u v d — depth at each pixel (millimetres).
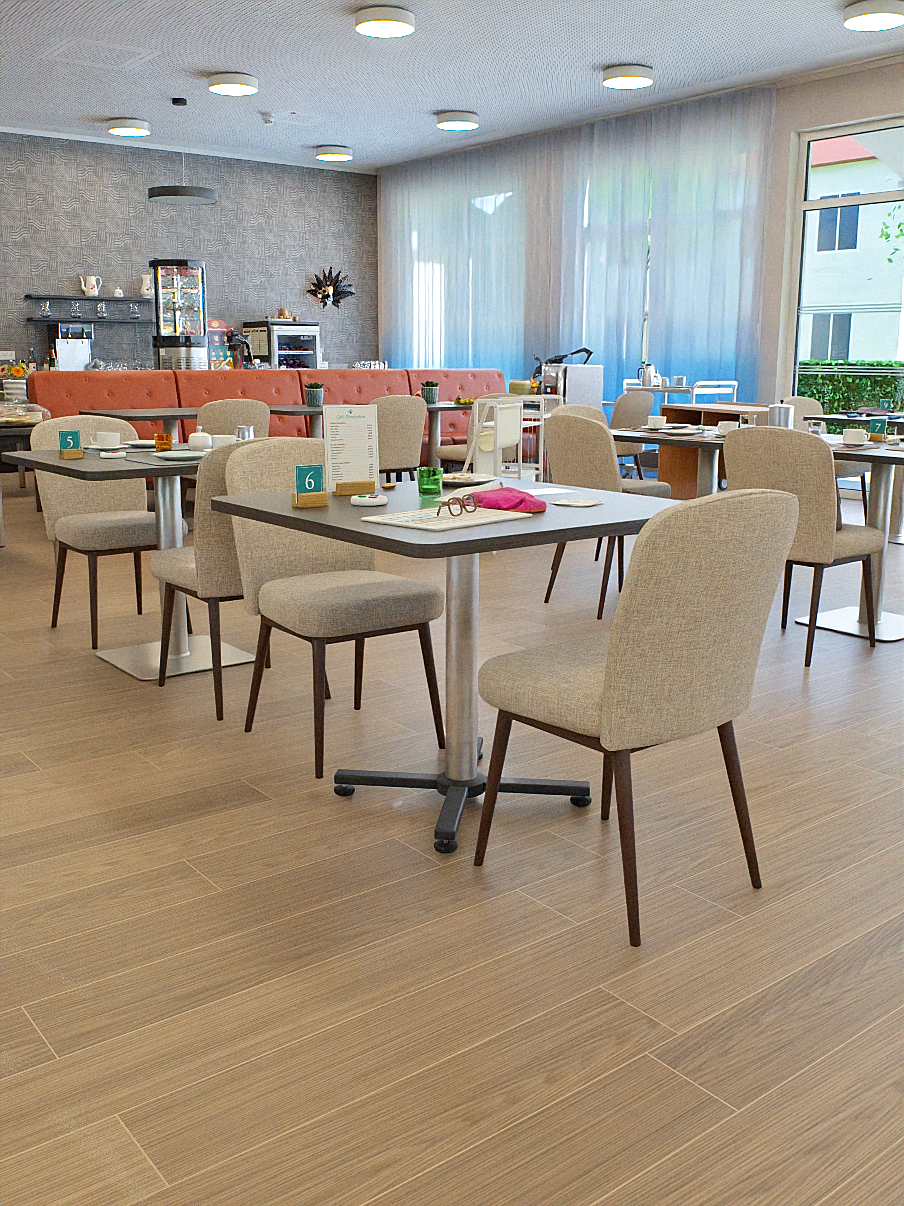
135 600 5092
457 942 2114
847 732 3319
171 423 7157
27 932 2137
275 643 4333
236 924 2176
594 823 2662
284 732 3302
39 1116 1612
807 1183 1486
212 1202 1449
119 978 1981
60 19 7290
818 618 4744
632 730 2063
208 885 2337
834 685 3801
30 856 2466
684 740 3246
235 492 3108
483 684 2297
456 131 10975
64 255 11246
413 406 7274
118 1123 1600
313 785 2892
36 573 5722
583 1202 1453
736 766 2303
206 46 7956
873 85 8254
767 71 8566
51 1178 1488
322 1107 1640
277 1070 1726
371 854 2490
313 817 2690
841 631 4532
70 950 2073
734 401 9328
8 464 10765
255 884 2344
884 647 4310
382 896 2295
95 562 4207
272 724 3373
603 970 2017
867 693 3710
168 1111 1627
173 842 2545
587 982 1978
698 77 8780
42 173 10970
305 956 2061
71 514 4465
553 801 2794
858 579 5657
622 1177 1499
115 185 11433
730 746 2298
